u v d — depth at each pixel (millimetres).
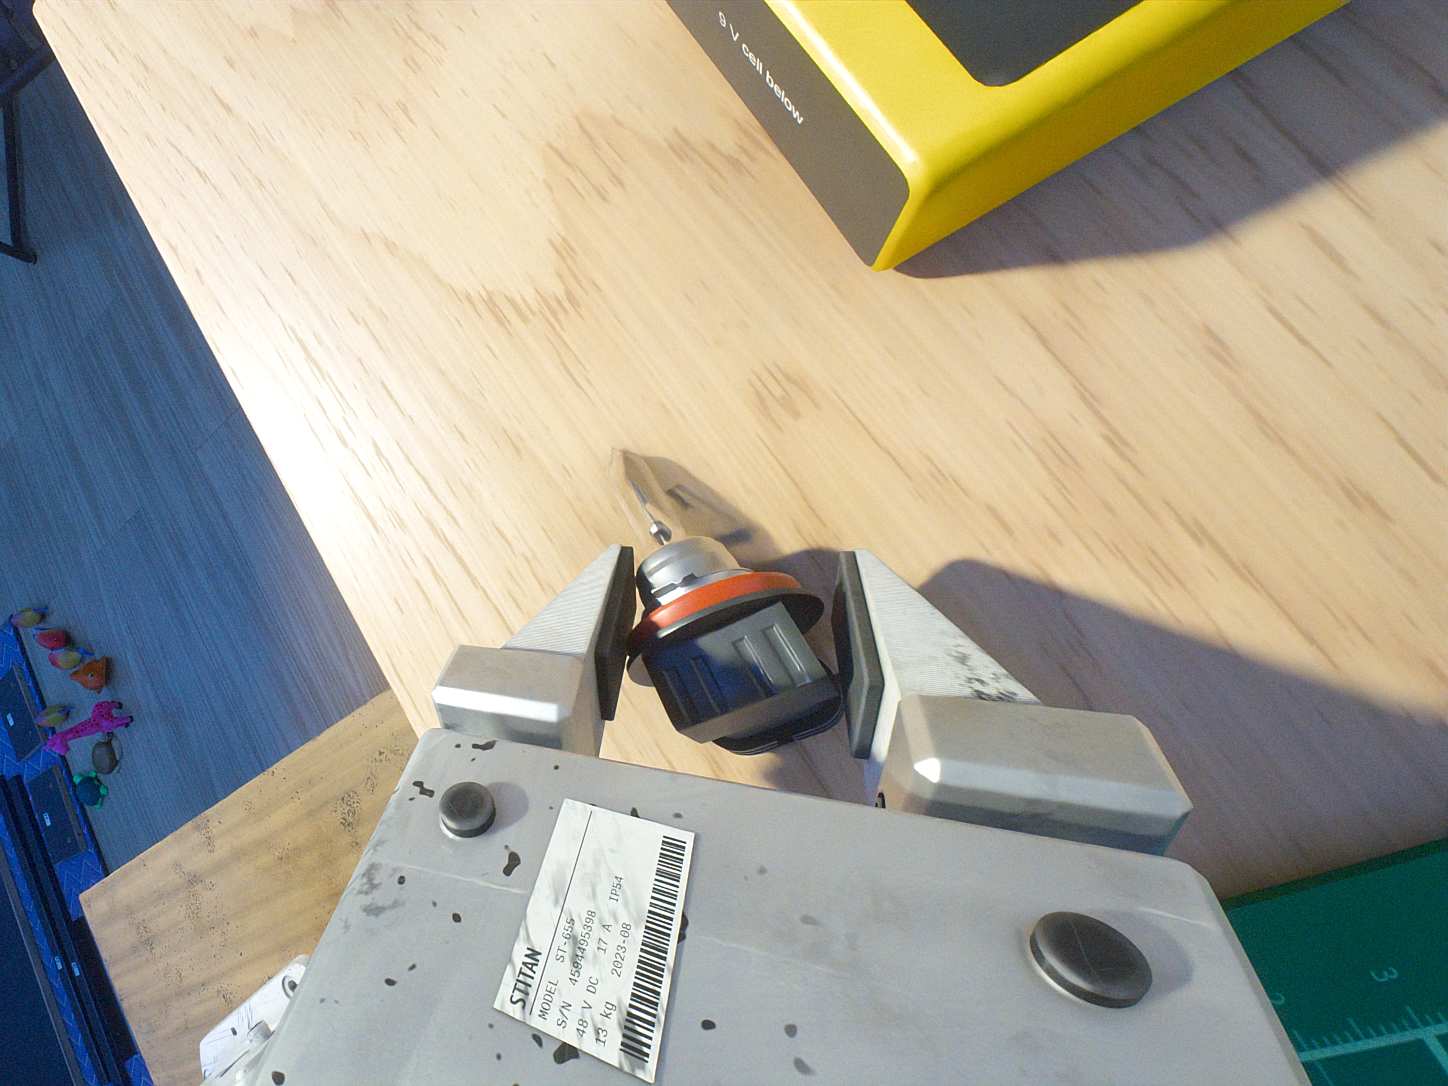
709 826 58
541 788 67
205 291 190
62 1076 1526
